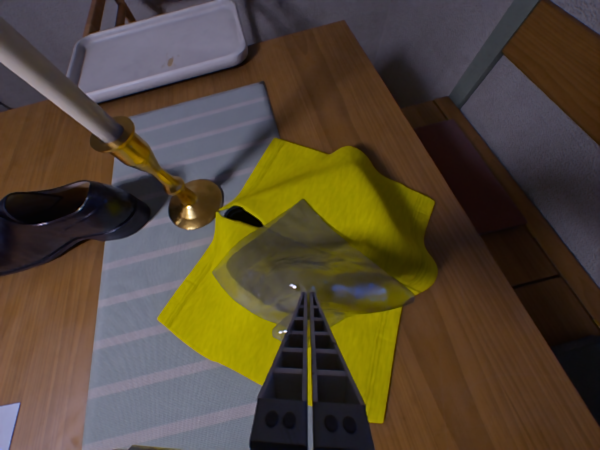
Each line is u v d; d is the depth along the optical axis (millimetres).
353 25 938
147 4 733
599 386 378
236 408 213
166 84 406
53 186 352
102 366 241
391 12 903
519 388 196
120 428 217
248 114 363
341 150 280
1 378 249
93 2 528
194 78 418
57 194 269
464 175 555
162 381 229
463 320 221
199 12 474
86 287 280
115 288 273
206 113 375
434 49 743
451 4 646
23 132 413
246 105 372
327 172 247
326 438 64
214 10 475
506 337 212
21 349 259
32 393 239
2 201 216
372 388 205
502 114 585
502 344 210
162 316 251
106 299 269
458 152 582
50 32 741
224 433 207
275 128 345
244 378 222
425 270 206
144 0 723
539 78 472
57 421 227
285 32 903
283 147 324
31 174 368
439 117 675
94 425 220
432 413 197
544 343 207
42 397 237
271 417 69
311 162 305
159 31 469
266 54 422
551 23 433
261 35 893
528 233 518
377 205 225
